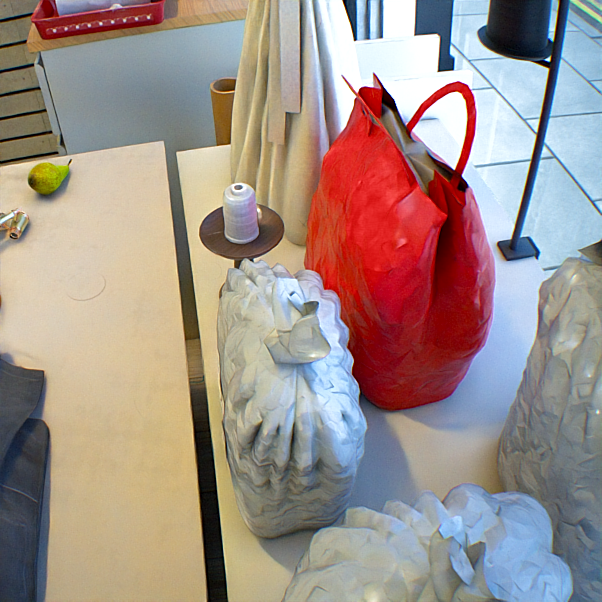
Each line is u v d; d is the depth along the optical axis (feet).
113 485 2.326
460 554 1.023
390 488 2.181
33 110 8.085
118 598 1.978
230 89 4.176
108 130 4.749
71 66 4.400
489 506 1.289
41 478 2.320
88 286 3.170
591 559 1.348
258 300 1.923
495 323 2.631
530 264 2.837
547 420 1.620
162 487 2.285
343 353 1.740
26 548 2.063
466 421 2.309
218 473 2.390
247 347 1.820
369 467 2.269
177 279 3.099
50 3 4.558
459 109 3.875
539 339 1.731
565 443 1.512
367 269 2.150
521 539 1.178
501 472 2.011
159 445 2.427
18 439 2.417
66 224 3.572
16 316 3.099
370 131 2.337
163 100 4.586
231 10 4.113
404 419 2.390
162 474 2.327
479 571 1.006
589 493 1.400
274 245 2.680
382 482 2.208
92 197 3.719
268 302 1.903
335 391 1.628
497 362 2.476
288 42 2.693
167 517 2.187
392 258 2.038
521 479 1.793
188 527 2.142
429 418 2.364
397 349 2.193
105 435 2.505
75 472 2.396
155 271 3.166
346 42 2.863
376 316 2.173
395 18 6.797
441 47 7.002
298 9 2.604
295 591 1.330
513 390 2.353
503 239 3.003
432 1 6.617
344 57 2.874
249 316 1.901
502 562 1.141
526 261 2.858
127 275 3.180
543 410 1.636
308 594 1.286
